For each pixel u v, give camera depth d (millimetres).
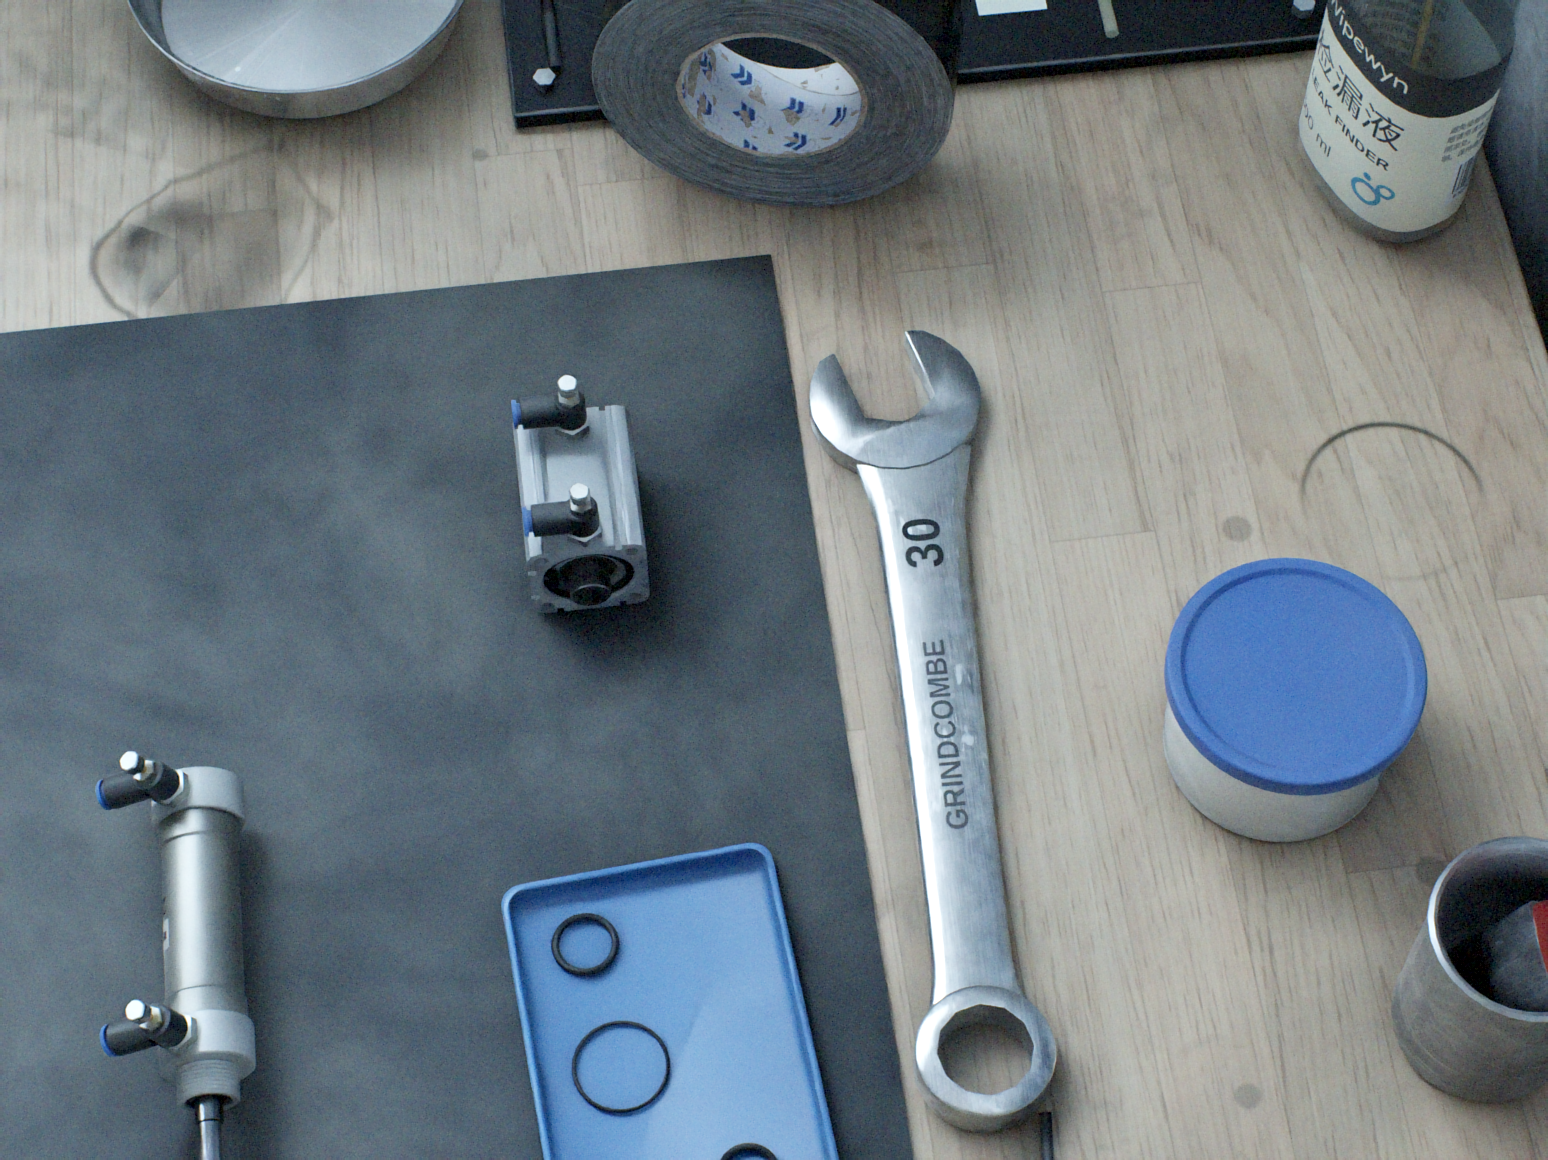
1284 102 1287
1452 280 1241
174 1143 1045
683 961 1079
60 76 1287
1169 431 1202
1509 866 1029
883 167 1225
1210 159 1271
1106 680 1145
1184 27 1295
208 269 1237
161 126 1274
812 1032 1069
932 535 1164
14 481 1181
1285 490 1189
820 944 1086
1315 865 1107
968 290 1236
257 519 1173
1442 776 1126
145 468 1185
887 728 1133
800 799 1115
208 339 1216
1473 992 990
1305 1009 1078
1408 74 1157
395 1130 1049
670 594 1158
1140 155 1272
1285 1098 1061
